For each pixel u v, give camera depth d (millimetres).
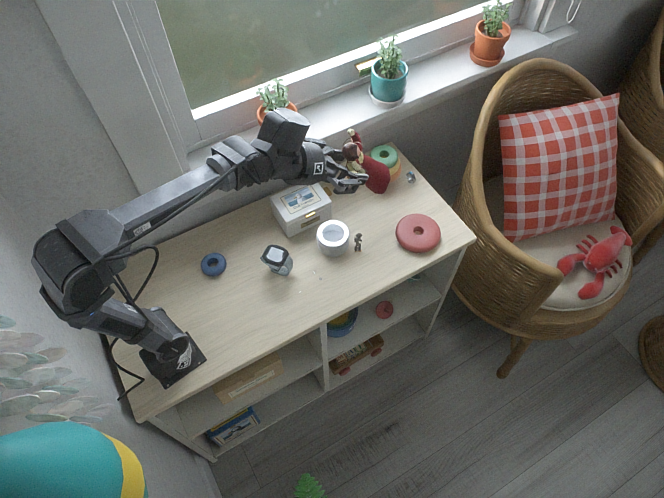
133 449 851
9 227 776
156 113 828
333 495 1377
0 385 377
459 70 1168
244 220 1123
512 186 1250
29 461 331
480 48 1147
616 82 1766
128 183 935
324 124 1067
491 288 1277
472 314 1684
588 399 1522
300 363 1238
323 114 1084
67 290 555
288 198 1075
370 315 1311
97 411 623
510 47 1218
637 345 1619
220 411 1172
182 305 1005
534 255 1308
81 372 782
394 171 1118
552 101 1319
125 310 709
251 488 1387
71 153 820
